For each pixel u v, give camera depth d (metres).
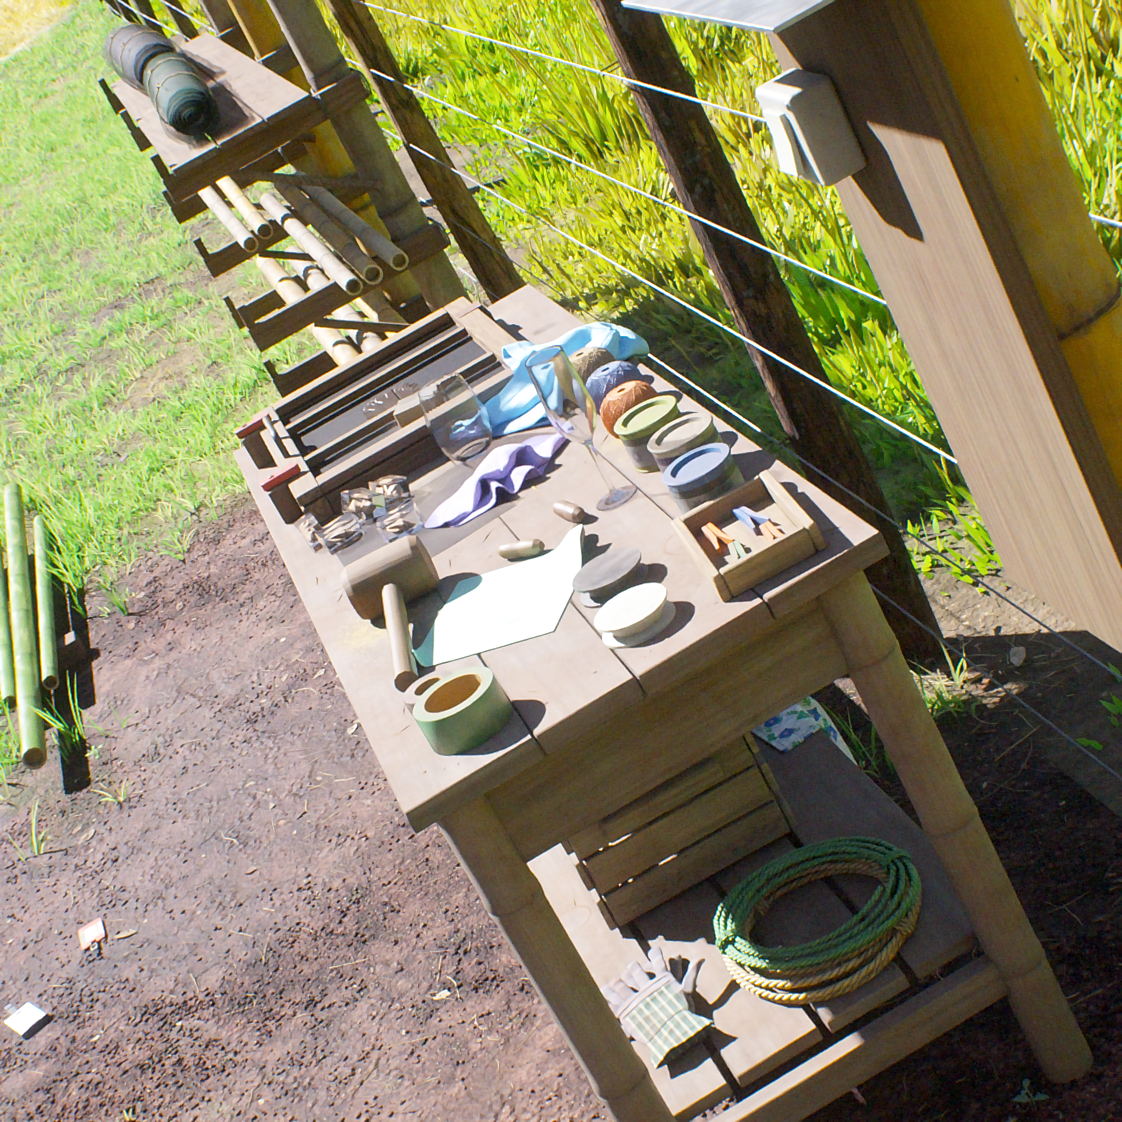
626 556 2.560
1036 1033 2.669
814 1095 2.621
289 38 4.777
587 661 2.428
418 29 11.534
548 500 2.904
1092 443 1.455
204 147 4.735
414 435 3.246
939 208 1.439
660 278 6.272
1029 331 1.419
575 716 2.339
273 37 5.718
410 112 6.008
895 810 2.976
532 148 8.228
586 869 2.993
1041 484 1.553
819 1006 2.684
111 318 9.422
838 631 2.446
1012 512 1.655
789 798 3.127
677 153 3.398
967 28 1.428
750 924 2.890
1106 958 2.860
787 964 2.705
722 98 7.310
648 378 3.134
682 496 2.585
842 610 2.427
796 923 2.856
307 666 5.000
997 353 1.488
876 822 2.972
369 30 5.918
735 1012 2.752
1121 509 1.475
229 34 6.622
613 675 2.369
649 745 2.435
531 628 2.569
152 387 8.001
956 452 1.708
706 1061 2.694
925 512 4.256
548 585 2.655
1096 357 1.521
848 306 5.261
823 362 5.045
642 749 2.434
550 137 8.412
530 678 2.459
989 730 3.456
